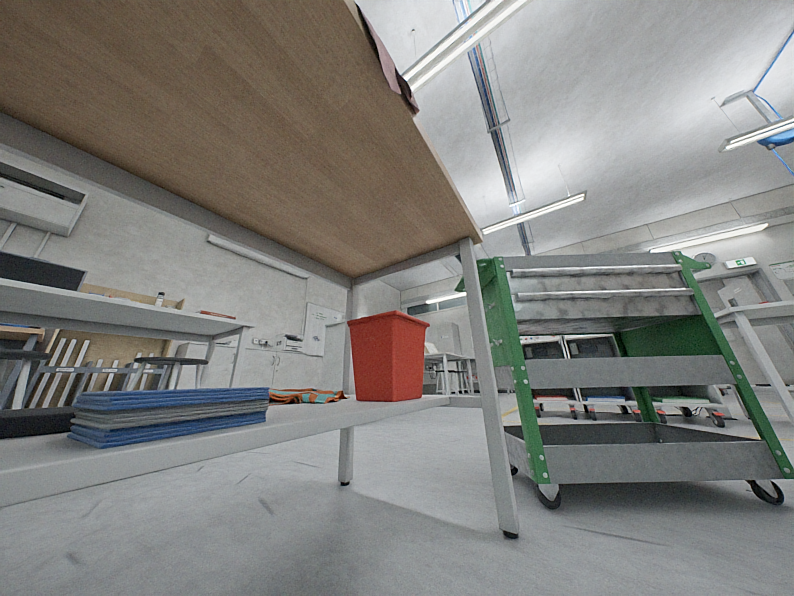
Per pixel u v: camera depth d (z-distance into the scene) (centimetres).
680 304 80.0
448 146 342.0
